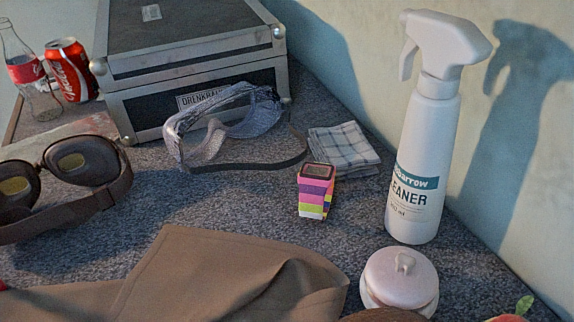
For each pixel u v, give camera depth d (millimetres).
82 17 811
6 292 397
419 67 444
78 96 701
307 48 749
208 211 484
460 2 359
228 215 476
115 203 505
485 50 278
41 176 558
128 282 400
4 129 880
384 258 358
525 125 331
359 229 446
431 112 324
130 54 525
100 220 483
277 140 591
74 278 417
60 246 454
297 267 386
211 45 549
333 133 555
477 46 277
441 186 374
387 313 258
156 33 584
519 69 320
